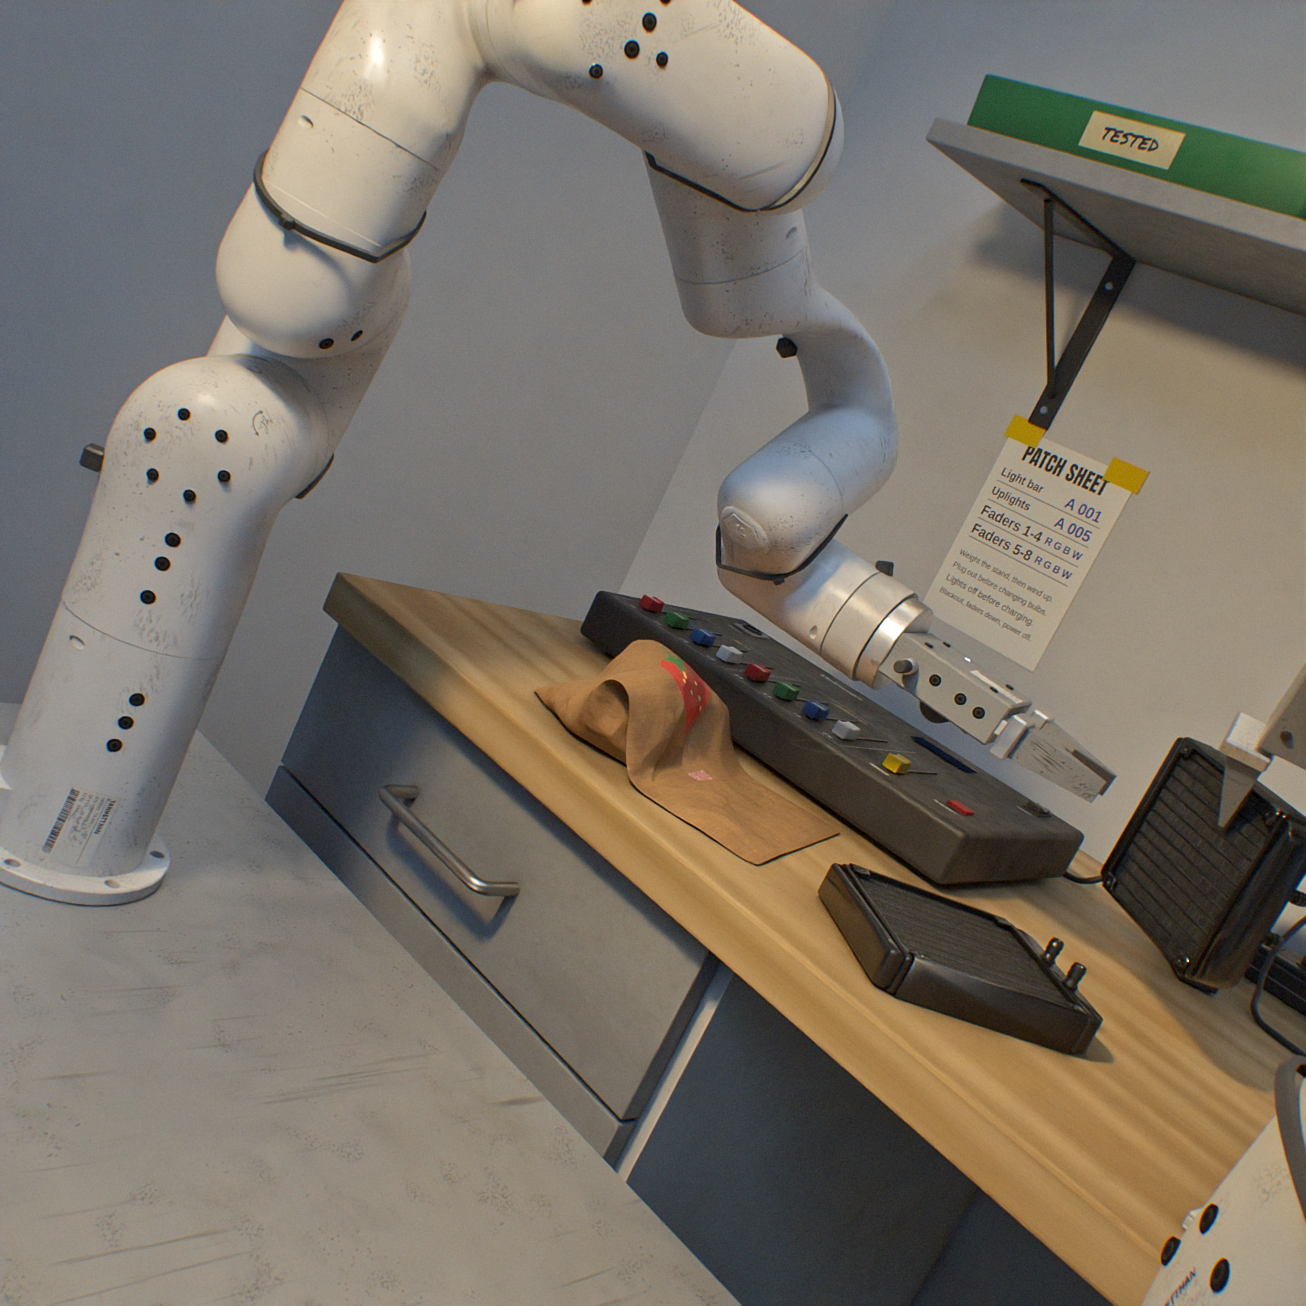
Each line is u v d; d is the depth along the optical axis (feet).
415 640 3.400
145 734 2.628
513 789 3.214
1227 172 3.755
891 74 5.270
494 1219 2.333
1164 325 4.463
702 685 3.324
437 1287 2.129
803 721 3.583
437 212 4.480
